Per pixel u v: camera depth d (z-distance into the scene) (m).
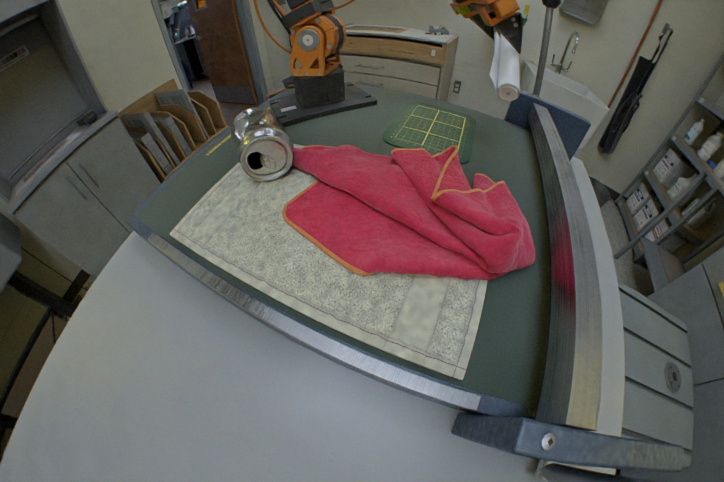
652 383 0.364
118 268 0.253
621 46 0.772
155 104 1.323
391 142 0.322
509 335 0.176
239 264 0.214
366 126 0.353
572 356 0.112
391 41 1.155
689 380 0.322
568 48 1.029
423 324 0.182
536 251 0.222
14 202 0.431
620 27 0.685
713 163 0.622
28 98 0.467
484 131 0.358
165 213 0.263
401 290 0.199
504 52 0.235
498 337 0.176
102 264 0.985
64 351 0.175
